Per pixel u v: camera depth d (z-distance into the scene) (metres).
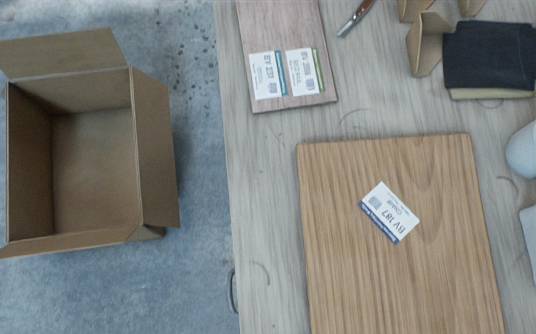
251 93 0.936
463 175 0.886
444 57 0.966
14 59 1.360
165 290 1.581
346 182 0.880
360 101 0.947
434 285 0.836
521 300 0.856
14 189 1.386
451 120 0.939
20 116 1.483
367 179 0.882
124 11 1.836
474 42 0.963
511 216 0.893
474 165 0.891
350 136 0.929
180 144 1.706
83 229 1.621
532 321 0.847
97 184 1.661
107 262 1.601
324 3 1.001
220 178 1.677
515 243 0.881
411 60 0.955
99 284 1.583
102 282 1.585
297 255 0.871
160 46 1.801
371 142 0.900
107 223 1.627
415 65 0.935
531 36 0.969
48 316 1.556
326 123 0.935
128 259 1.604
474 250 0.852
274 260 0.868
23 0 1.843
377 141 0.901
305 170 0.885
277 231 0.881
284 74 0.946
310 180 0.880
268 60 0.953
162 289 1.581
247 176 0.907
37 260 1.600
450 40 0.973
